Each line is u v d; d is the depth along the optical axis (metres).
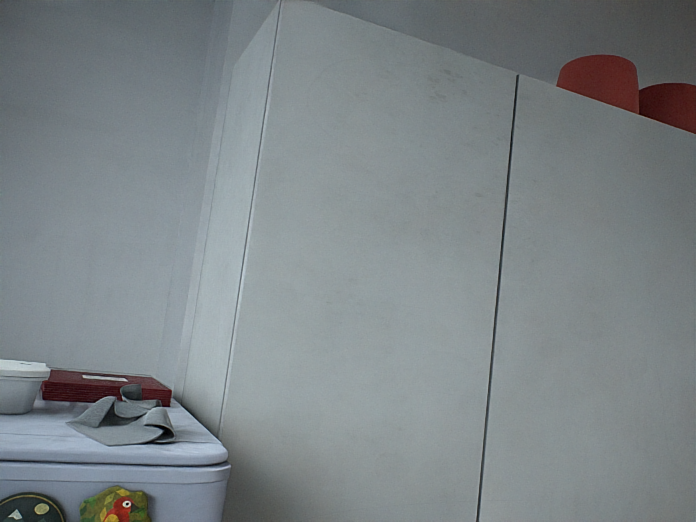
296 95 0.857
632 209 1.098
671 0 1.637
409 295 0.906
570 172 1.046
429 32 1.323
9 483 0.523
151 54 1.322
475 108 0.977
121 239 1.272
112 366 1.248
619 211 1.085
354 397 0.860
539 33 1.446
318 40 0.876
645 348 1.087
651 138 1.130
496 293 0.969
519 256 0.991
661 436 1.088
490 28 1.390
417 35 1.311
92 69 1.273
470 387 0.937
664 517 1.078
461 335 0.937
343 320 0.861
